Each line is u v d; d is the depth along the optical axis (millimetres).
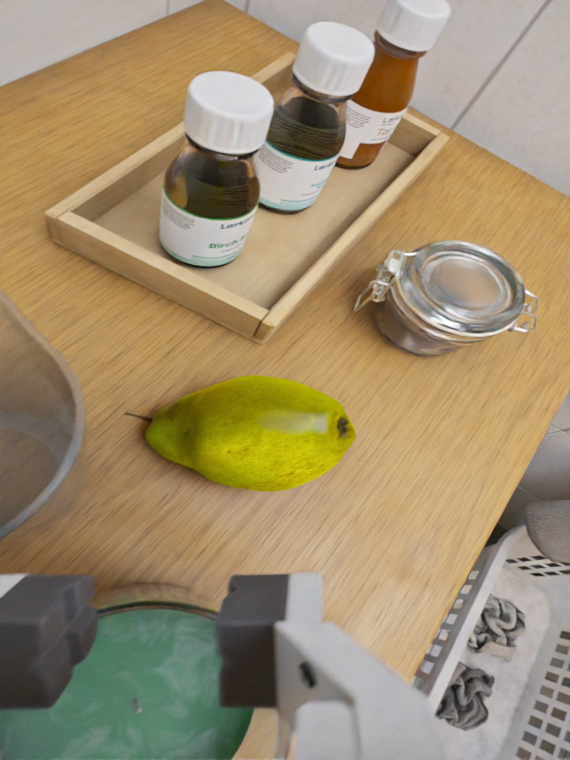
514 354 342
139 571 232
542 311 366
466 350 333
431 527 276
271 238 324
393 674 62
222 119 199
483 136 437
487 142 440
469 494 290
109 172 283
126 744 164
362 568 258
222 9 415
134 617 177
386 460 286
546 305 369
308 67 239
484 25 369
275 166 292
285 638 72
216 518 250
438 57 401
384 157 383
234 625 75
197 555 241
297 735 53
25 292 273
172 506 247
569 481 885
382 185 370
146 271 274
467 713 1008
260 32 415
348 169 368
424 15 265
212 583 238
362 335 317
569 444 785
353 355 309
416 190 384
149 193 314
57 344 266
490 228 388
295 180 300
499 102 408
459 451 300
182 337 285
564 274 388
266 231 325
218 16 410
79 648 88
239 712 173
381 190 368
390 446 290
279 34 420
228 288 301
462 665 1022
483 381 326
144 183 312
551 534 737
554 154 423
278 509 260
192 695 173
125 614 177
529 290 371
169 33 387
